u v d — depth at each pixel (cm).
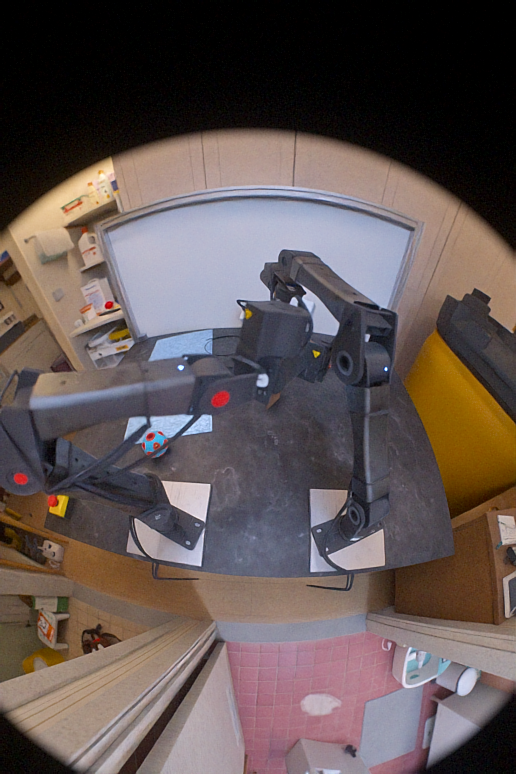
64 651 73.2
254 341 20.8
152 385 17.9
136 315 80.8
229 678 73.2
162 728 24.5
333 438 60.4
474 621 30.4
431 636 40.0
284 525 49.8
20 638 55.7
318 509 49.4
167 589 104.0
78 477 18.6
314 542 46.0
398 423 63.5
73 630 83.0
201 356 23.3
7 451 10.6
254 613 98.4
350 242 43.0
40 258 37.8
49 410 12.3
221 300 78.3
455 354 48.4
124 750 8.7
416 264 46.7
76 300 82.9
